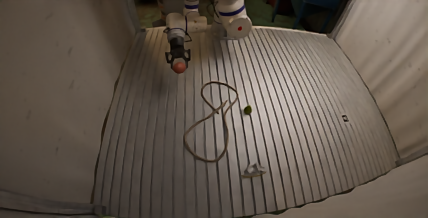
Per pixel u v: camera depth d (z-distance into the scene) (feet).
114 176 2.064
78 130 1.804
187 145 2.346
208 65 3.336
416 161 1.406
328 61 3.588
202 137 2.456
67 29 1.523
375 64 2.841
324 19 7.778
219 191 2.068
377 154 2.228
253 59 3.431
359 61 3.353
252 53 3.541
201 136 2.464
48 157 1.243
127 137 2.446
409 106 1.978
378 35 2.585
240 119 2.636
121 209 1.824
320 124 2.601
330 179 2.067
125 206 1.852
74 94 1.794
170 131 2.493
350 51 3.664
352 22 3.360
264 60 3.438
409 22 1.658
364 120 2.651
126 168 2.143
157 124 2.549
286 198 1.961
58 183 1.306
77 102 1.856
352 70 3.488
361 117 2.694
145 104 2.745
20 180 0.826
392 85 2.420
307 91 3.003
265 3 11.538
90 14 1.971
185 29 2.815
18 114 0.912
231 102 2.809
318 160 2.247
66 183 1.430
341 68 3.485
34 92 1.110
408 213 0.349
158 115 2.637
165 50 3.528
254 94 2.916
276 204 1.930
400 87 2.179
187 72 3.164
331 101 2.890
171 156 2.281
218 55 3.458
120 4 2.898
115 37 2.866
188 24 2.760
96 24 2.176
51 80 1.372
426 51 1.426
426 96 1.546
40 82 1.203
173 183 2.109
